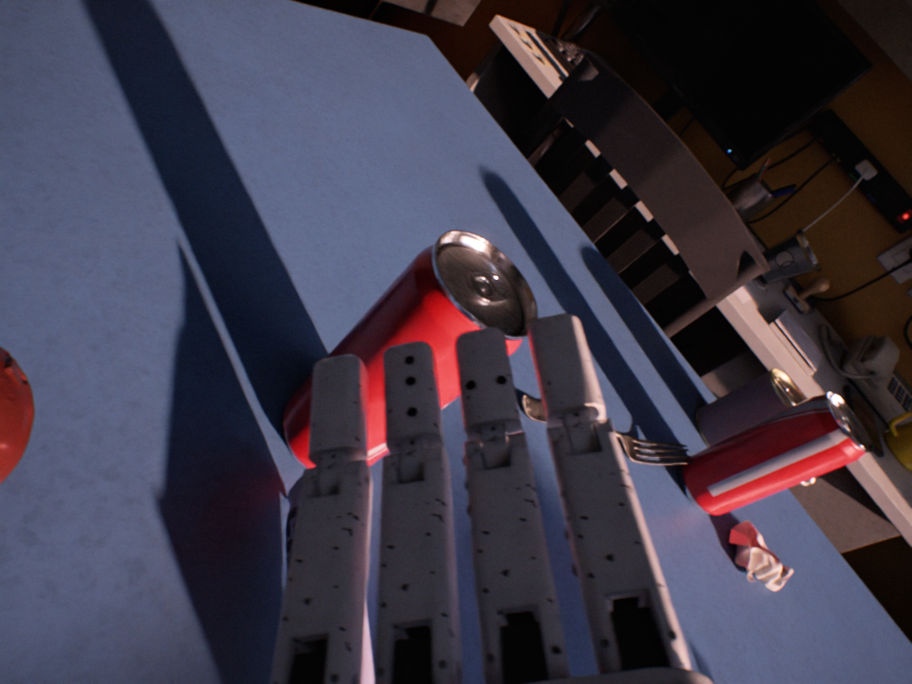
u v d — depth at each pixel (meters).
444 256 0.231
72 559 0.219
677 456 0.520
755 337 0.904
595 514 0.114
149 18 0.428
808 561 0.609
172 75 0.408
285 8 0.569
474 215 0.574
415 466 0.133
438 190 0.557
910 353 1.262
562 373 0.139
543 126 0.831
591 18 1.367
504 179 0.669
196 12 0.470
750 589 0.506
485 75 1.096
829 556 0.649
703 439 0.613
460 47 1.662
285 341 0.339
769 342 0.920
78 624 0.209
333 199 0.445
